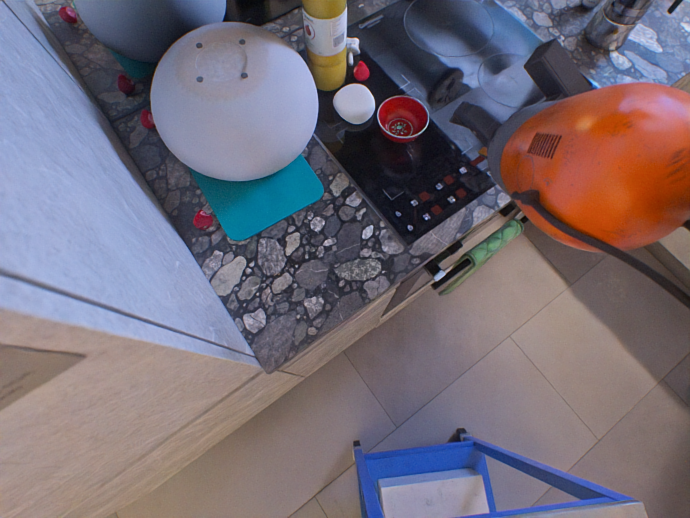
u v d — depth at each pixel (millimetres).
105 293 218
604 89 269
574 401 1409
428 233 652
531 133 301
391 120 716
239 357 467
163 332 272
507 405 1401
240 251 635
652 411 1401
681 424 1387
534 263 1596
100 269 234
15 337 153
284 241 643
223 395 568
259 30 599
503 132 367
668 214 235
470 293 1547
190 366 338
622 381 1436
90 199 305
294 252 636
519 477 1320
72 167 315
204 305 462
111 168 463
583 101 266
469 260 851
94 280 216
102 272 234
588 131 238
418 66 778
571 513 543
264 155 591
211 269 624
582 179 242
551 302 1539
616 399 1414
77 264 208
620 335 1497
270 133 574
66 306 174
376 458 1143
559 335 1493
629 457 1347
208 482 1302
